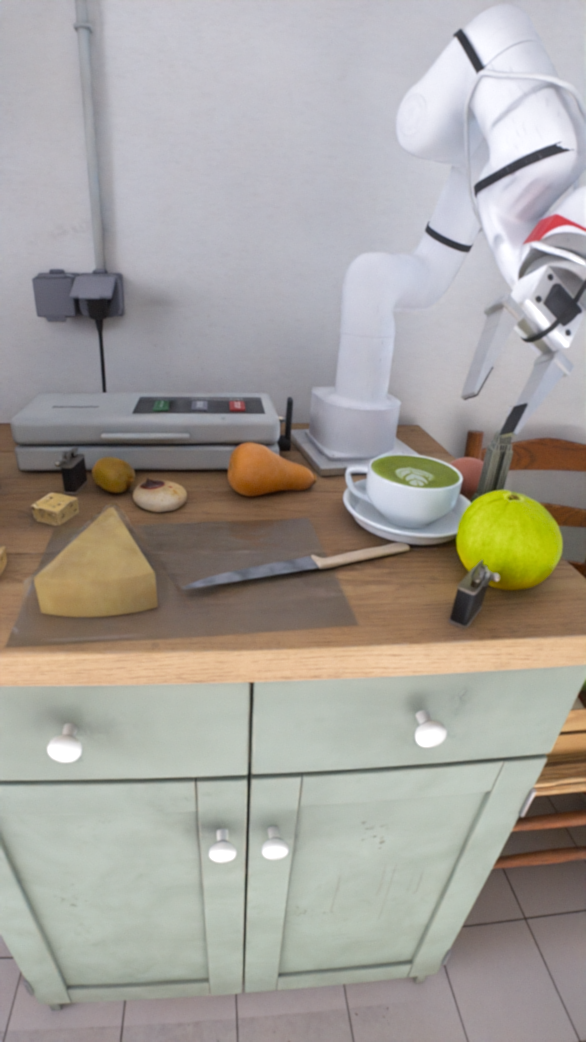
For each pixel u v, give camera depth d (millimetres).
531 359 942
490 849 642
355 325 704
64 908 644
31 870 596
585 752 838
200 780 524
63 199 763
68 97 702
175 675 420
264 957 742
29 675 409
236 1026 834
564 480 1072
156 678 420
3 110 702
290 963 777
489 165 500
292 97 725
